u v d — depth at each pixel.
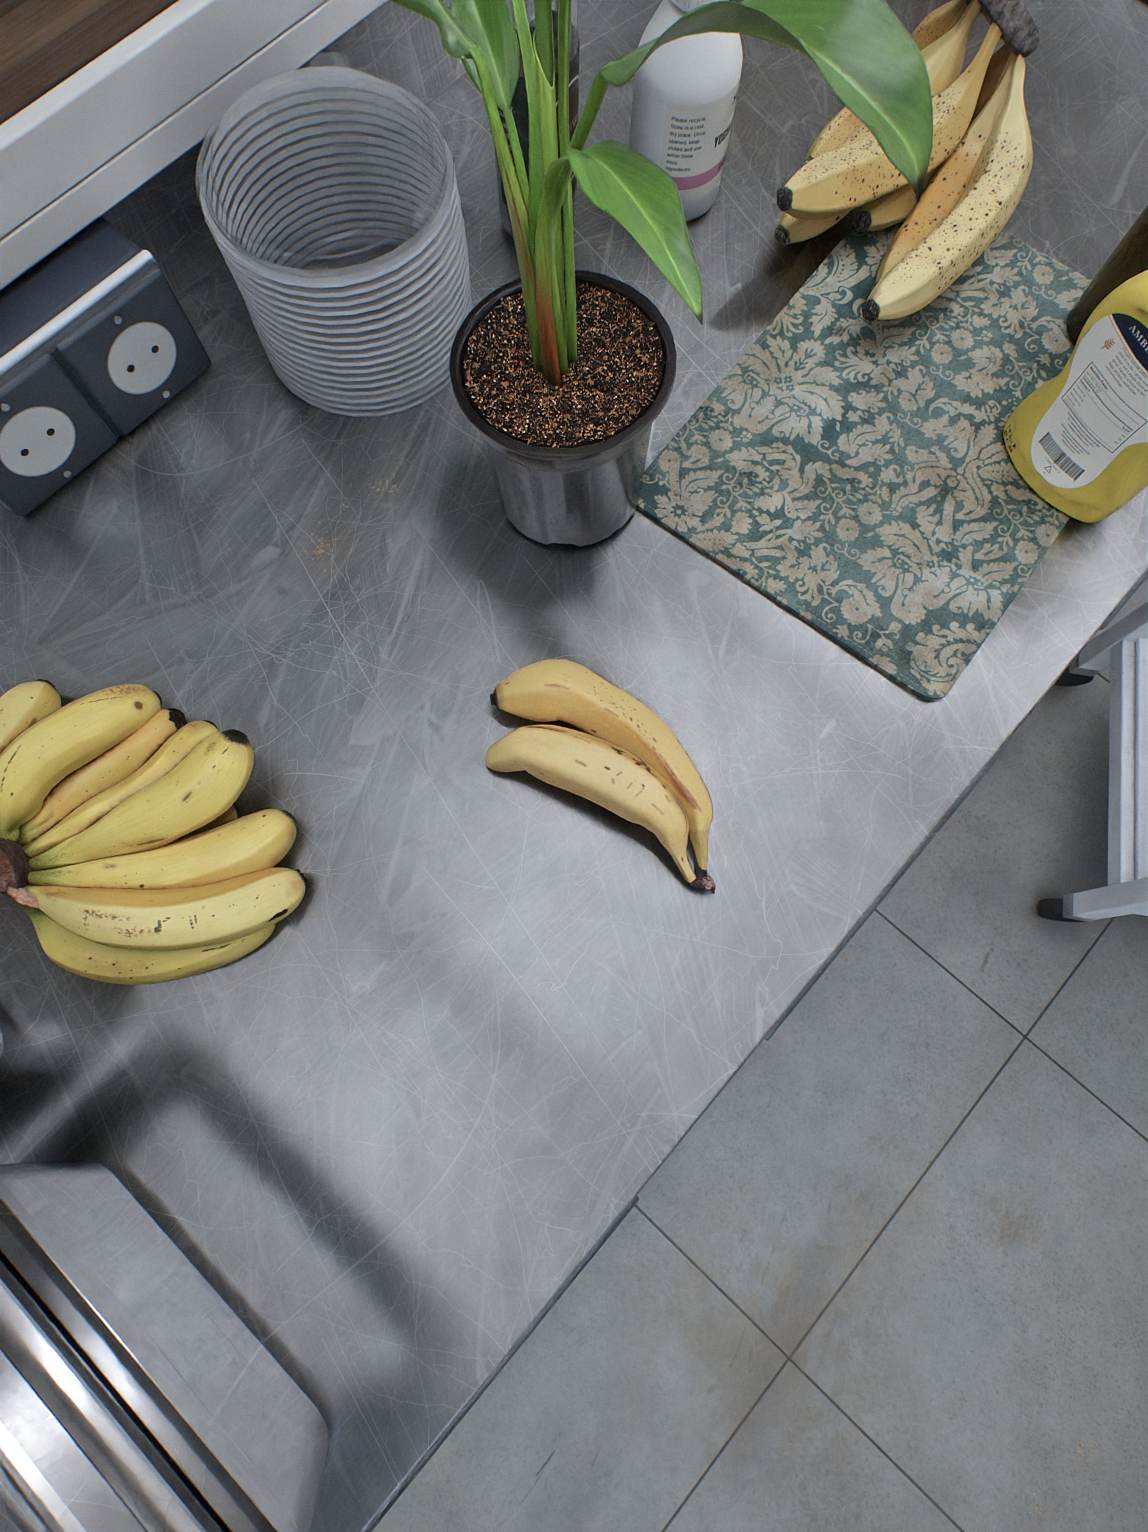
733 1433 1.228
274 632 0.578
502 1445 1.223
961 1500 1.209
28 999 0.514
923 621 0.578
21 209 0.511
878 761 0.556
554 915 0.529
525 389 0.497
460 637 0.577
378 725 0.561
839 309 0.645
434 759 0.555
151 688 0.567
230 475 0.610
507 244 0.665
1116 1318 1.269
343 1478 0.451
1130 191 0.680
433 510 0.603
